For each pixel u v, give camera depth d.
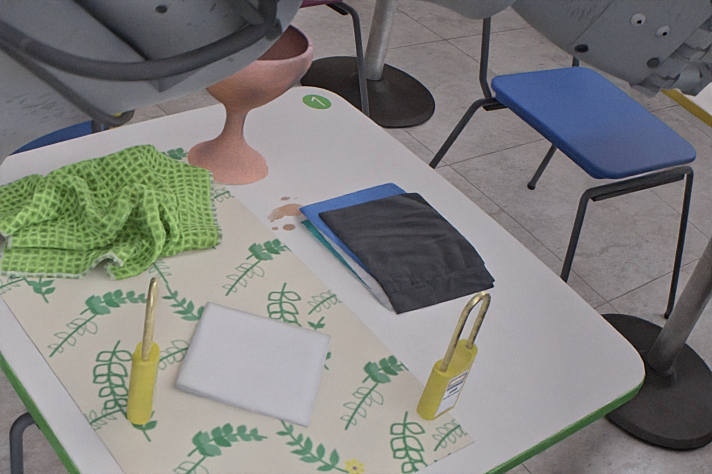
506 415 0.824
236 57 0.311
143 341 0.744
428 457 0.789
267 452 0.792
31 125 0.350
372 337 0.883
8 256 0.946
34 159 1.066
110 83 0.326
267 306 0.908
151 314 0.721
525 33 3.039
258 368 0.850
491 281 0.944
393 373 0.853
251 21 0.296
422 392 0.838
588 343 0.890
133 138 1.098
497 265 0.965
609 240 2.231
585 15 0.296
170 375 0.847
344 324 0.894
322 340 0.875
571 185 2.388
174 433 0.804
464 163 2.422
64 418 0.815
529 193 2.346
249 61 0.315
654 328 1.978
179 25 0.306
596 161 1.661
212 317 0.892
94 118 0.340
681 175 1.777
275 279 0.934
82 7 0.319
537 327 0.902
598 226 2.268
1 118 0.345
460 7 0.282
